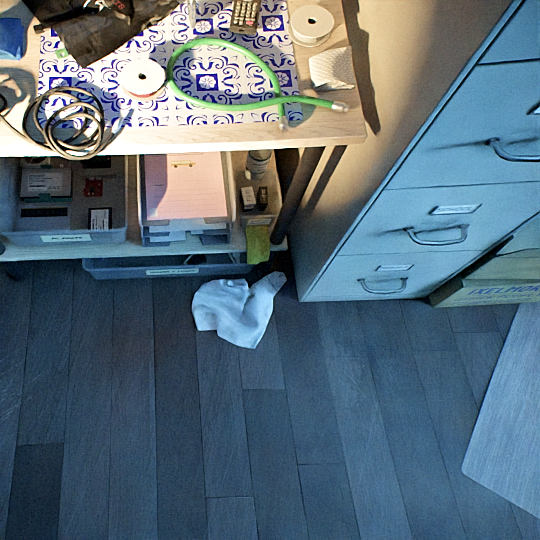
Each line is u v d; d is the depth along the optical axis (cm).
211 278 164.3
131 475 140.6
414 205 107.2
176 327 157.4
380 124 98.3
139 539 134.8
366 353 154.7
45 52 104.0
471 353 155.2
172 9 108.3
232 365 152.7
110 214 148.9
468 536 136.5
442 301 155.1
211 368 152.3
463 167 95.4
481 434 146.0
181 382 150.5
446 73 77.0
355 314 159.6
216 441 144.1
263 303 158.8
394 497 139.4
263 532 135.6
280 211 132.9
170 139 96.0
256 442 144.1
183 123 97.4
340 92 100.4
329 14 105.5
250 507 137.8
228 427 145.6
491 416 147.9
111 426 145.6
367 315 159.6
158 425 145.7
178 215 135.6
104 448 143.2
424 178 98.0
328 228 129.3
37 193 150.2
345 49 100.8
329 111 98.6
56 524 136.2
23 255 145.3
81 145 94.8
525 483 141.5
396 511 138.1
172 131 96.7
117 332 156.7
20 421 146.2
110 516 136.8
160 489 139.2
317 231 138.5
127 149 96.0
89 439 144.2
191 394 149.2
